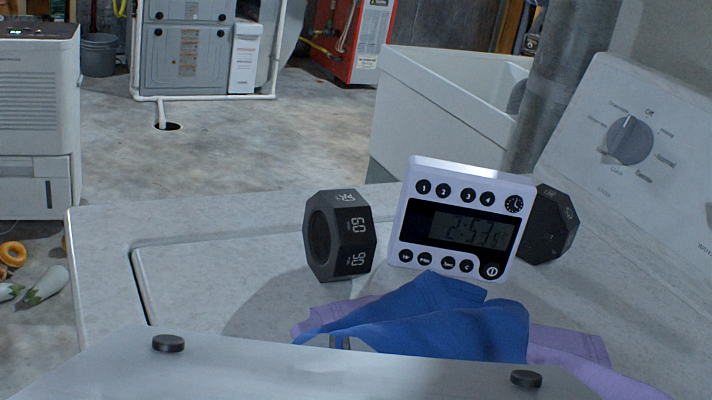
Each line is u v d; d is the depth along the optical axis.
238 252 0.469
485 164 1.228
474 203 0.457
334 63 4.160
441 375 0.105
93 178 2.373
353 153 3.082
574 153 0.683
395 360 0.112
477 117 1.225
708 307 0.515
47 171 1.851
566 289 0.504
